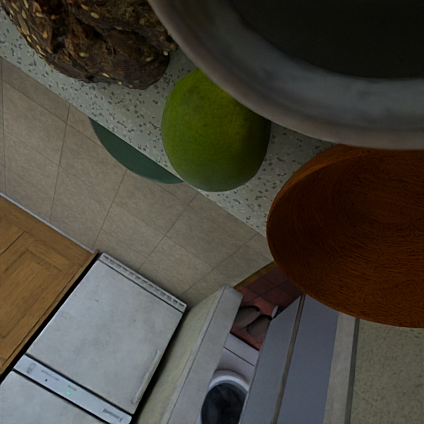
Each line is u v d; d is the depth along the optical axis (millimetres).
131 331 1814
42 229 2037
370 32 117
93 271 1888
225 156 154
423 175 172
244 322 1844
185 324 2019
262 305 1792
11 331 1650
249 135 152
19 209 2036
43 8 145
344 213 203
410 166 171
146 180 1451
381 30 116
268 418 1143
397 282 198
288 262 196
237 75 61
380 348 641
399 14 118
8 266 1793
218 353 1560
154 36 163
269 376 1331
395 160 171
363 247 207
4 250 1823
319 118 60
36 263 1864
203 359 1514
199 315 1873
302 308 1360
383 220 200
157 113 219
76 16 152
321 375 1215
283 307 1687
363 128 58
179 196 1441
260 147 159
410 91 62
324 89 66
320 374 1217
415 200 183
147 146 242
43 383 1528
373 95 64
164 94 207
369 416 573
